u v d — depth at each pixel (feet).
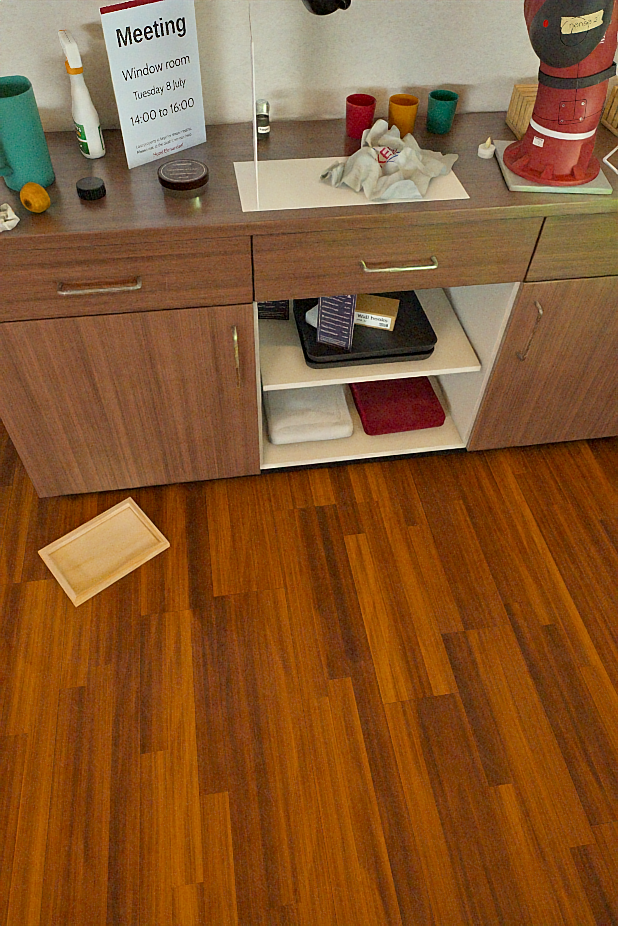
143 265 4.310
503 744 4.939
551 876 4.390
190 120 4.696
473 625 5.570
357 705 5.105
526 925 4.211
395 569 5.911
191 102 4.618
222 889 4.299
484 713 5.088
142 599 5.657
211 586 5.755
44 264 4.192
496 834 4.545
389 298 5.899
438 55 5.007
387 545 6.077
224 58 4.791
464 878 4.371
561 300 5.123
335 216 4.233
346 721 5.023
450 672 5.296
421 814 4.616
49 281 4.291
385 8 4.708
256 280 4.537
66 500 6.328
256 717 5.027
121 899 4.251
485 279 4.846
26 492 6.379
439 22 4.833
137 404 5.261
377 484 6.546
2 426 6.940
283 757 4.842
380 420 6.430
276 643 5.423
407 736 4.961
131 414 5.336
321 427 6.339
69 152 4.728
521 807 4.660
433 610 5.653
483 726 5.023
